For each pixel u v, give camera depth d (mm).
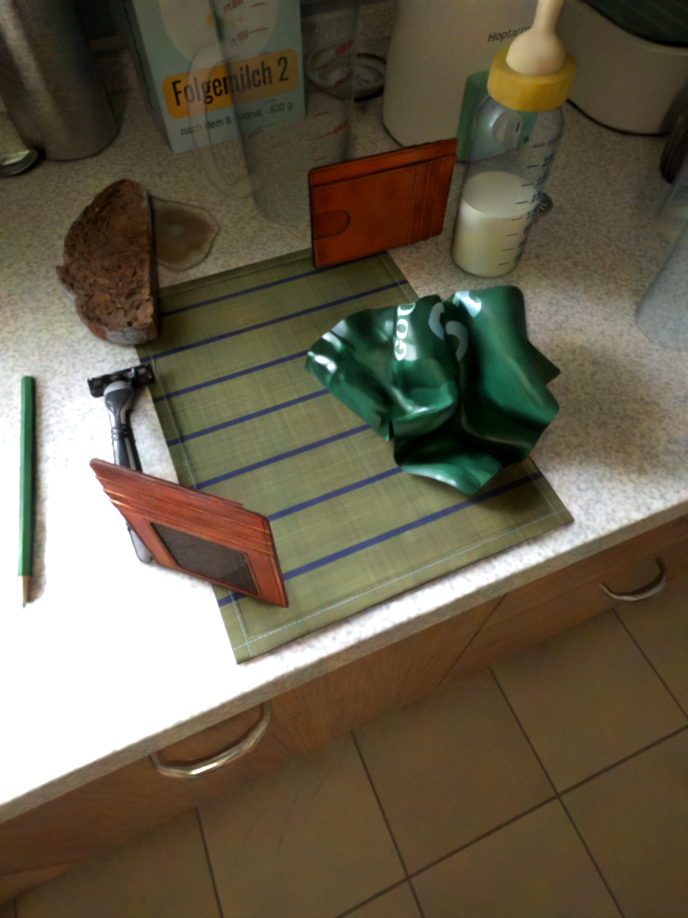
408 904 976
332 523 347
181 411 390
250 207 507
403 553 338
